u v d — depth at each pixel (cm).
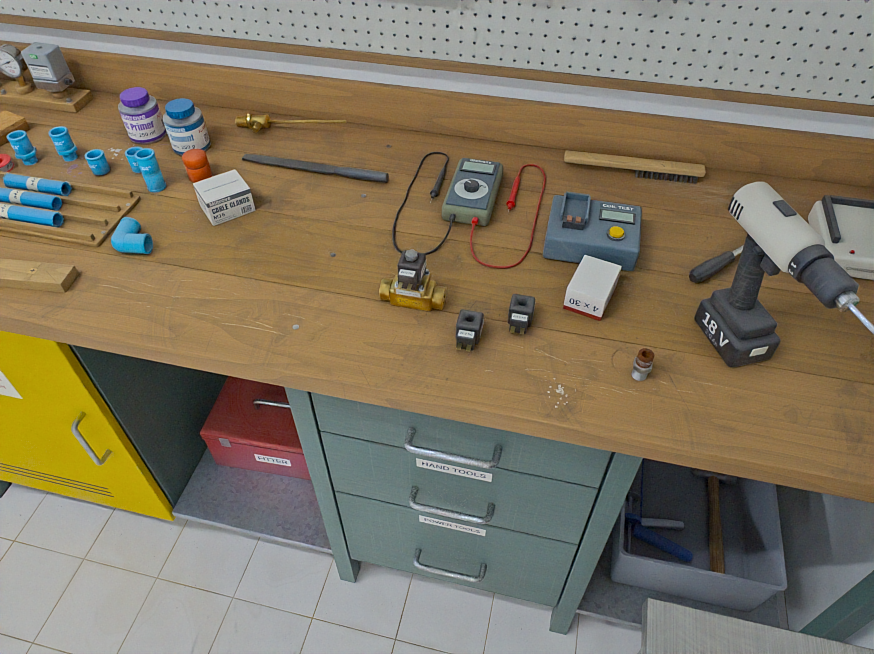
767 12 105.5
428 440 106.2
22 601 161.1
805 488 85.1
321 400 105.1
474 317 96.3
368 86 132.1
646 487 163.5
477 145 133.3
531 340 97.9
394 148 132.8
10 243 113.9
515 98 128.1
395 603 160.0
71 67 146.2
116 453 141.4
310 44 128.5
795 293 104.1
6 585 163.8
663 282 106.0
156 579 164.5
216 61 138.8
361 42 125.6
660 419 88.3
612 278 100.2
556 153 131.1
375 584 163.2
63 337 102.3
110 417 131.8
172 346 97.7
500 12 115.4
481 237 113.9
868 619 114.3
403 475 116.7
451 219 114.3
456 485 114.7
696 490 162.8
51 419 136.7
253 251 111.9
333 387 94.3
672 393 91.1
